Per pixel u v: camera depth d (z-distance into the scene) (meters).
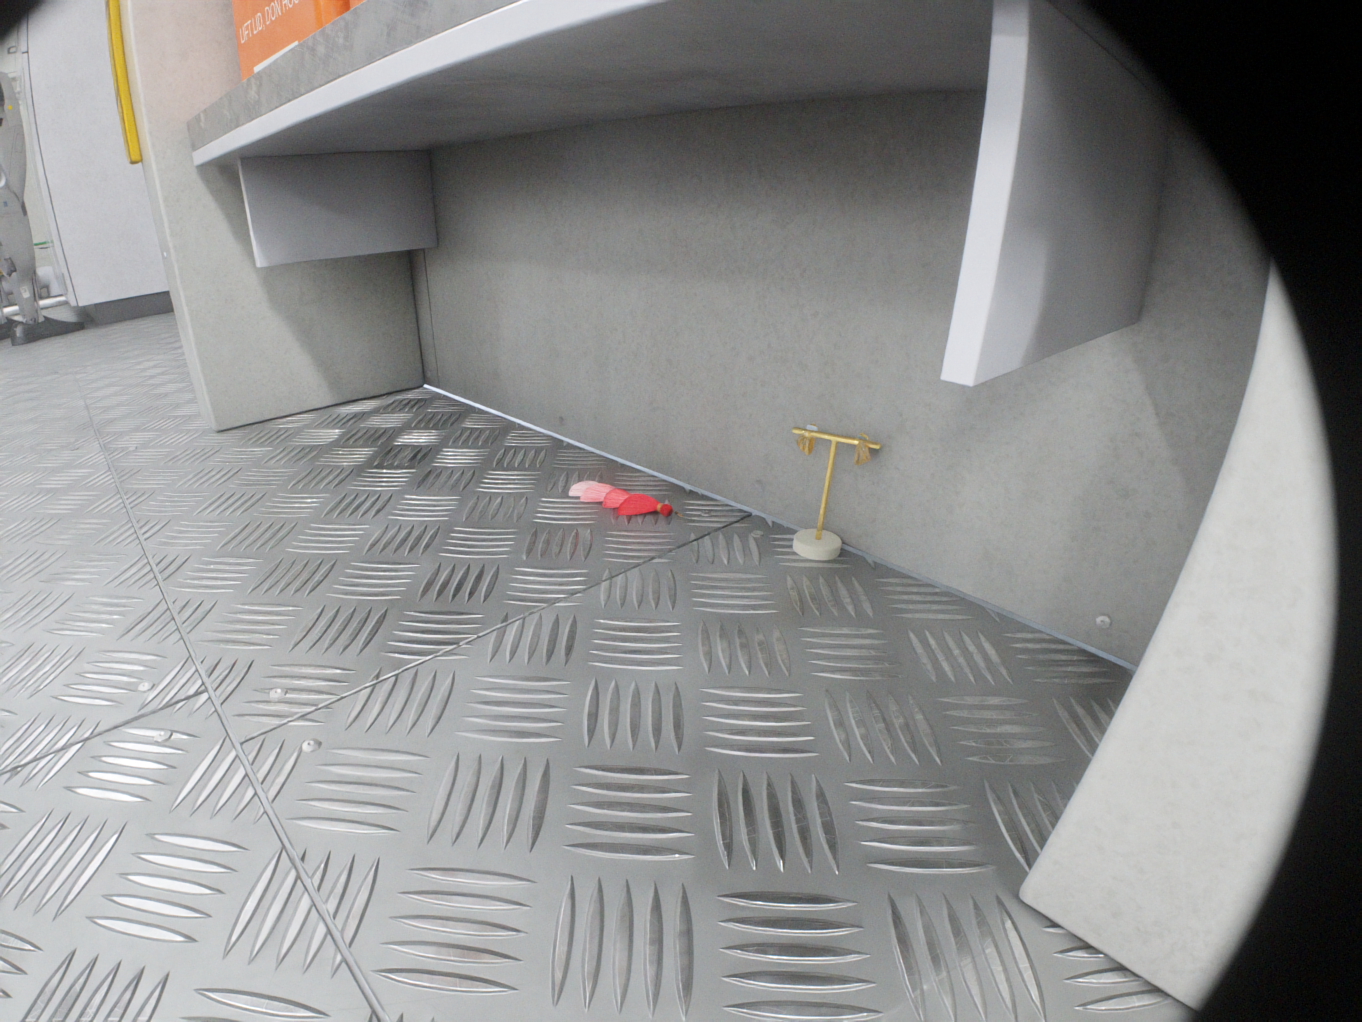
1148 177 0.242
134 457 0.724
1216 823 0.170
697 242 0.499
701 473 0.577
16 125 1.397
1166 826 0.184
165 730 0.336
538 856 0.269
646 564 0.475
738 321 0.495
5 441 0.819
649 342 0.574
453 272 0.781
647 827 0.280
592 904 0.250
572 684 0.362
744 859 0.264
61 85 1.446
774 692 0.352
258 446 0.733
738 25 0.213
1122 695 0.334
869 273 0.404
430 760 0.317
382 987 0.222
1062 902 0.221
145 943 0.234
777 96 0.379
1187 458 0.300
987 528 0.400
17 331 1.570
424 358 0.912
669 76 0.317
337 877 0.262
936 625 0.398
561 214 0.604
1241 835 0.164
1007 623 0.397
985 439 0.383
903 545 0.450
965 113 0.326
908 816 0.278
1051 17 0.145
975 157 0.331
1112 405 0.322
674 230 0.511
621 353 0.605
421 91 0.335
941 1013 0.204
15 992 0.211
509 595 0.444
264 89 0.442
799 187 0.419
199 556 0.508
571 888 0.256
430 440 0.728
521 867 0.265
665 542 0.503
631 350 0.594
